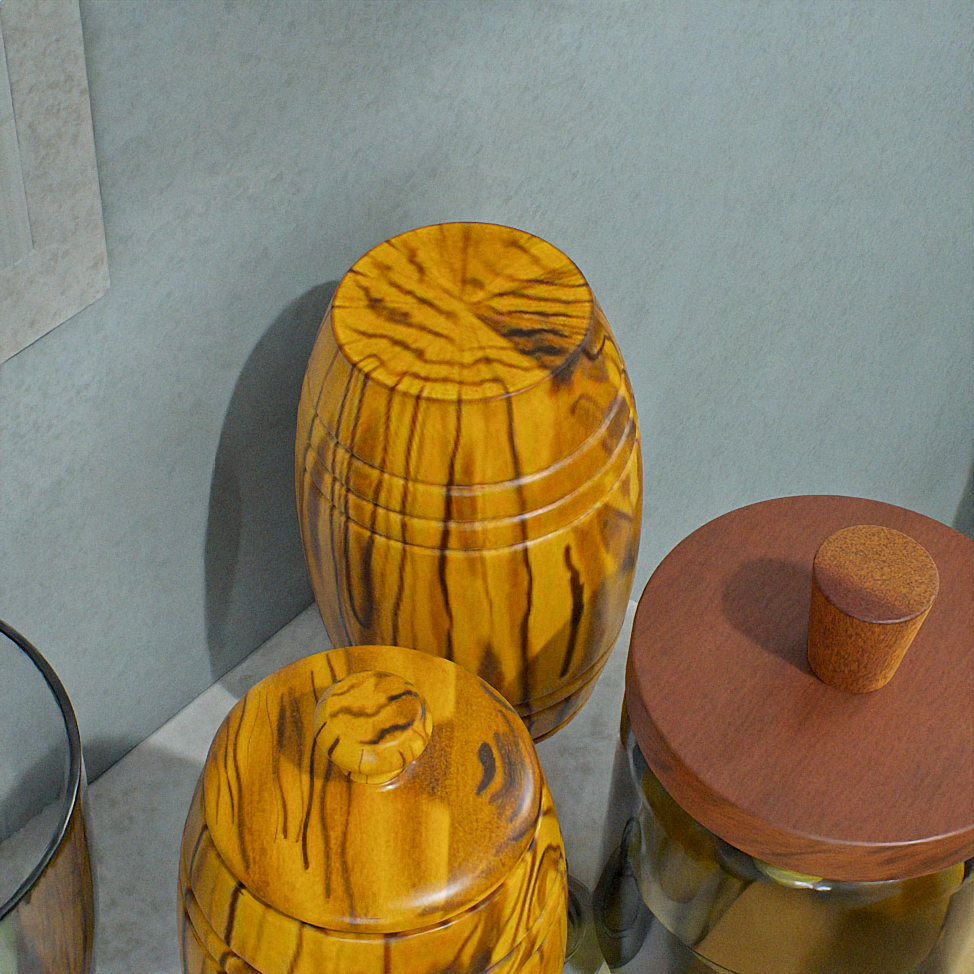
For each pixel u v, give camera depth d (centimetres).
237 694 56.9
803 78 66.2
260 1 43.1
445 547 45.7
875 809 41.8
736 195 67.0
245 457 52.3
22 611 48.2
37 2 37.3
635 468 47.9
